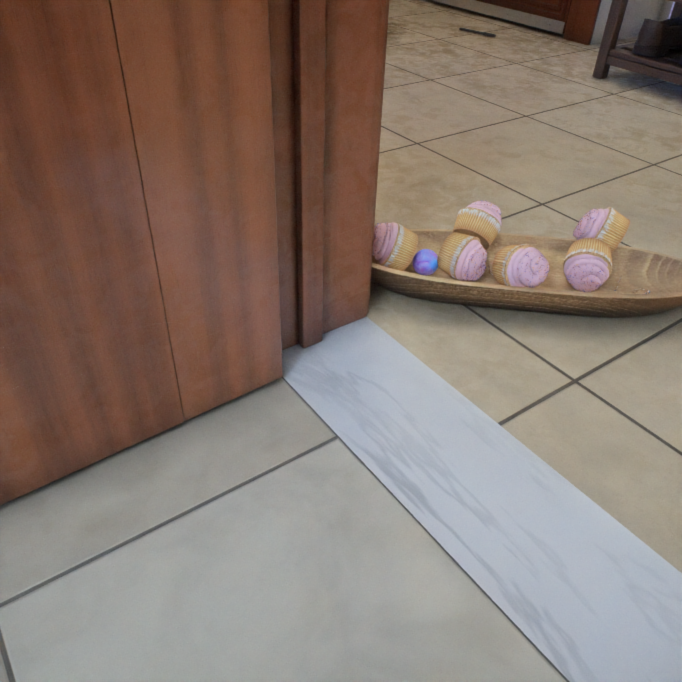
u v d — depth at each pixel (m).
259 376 0.677
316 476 0.601
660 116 1.473
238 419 0.658
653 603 0.508
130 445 0.613
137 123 0.457
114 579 0.512
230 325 0.613
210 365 0.624
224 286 0.584
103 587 0.506
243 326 0.625
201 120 0.486
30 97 0.406
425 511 0.573
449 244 0.830
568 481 0.605
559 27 2.079
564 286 0.857
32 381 0.512
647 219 1.050
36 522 0.552
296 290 0.712
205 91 0.476
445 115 1.436
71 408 0.549
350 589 0.511
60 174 0.442
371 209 0.714
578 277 0.822
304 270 0.686
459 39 2.024
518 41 2.025
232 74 0.482
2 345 0.480
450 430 0.654
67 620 0.484
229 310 0.603
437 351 0.757
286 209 0.644
